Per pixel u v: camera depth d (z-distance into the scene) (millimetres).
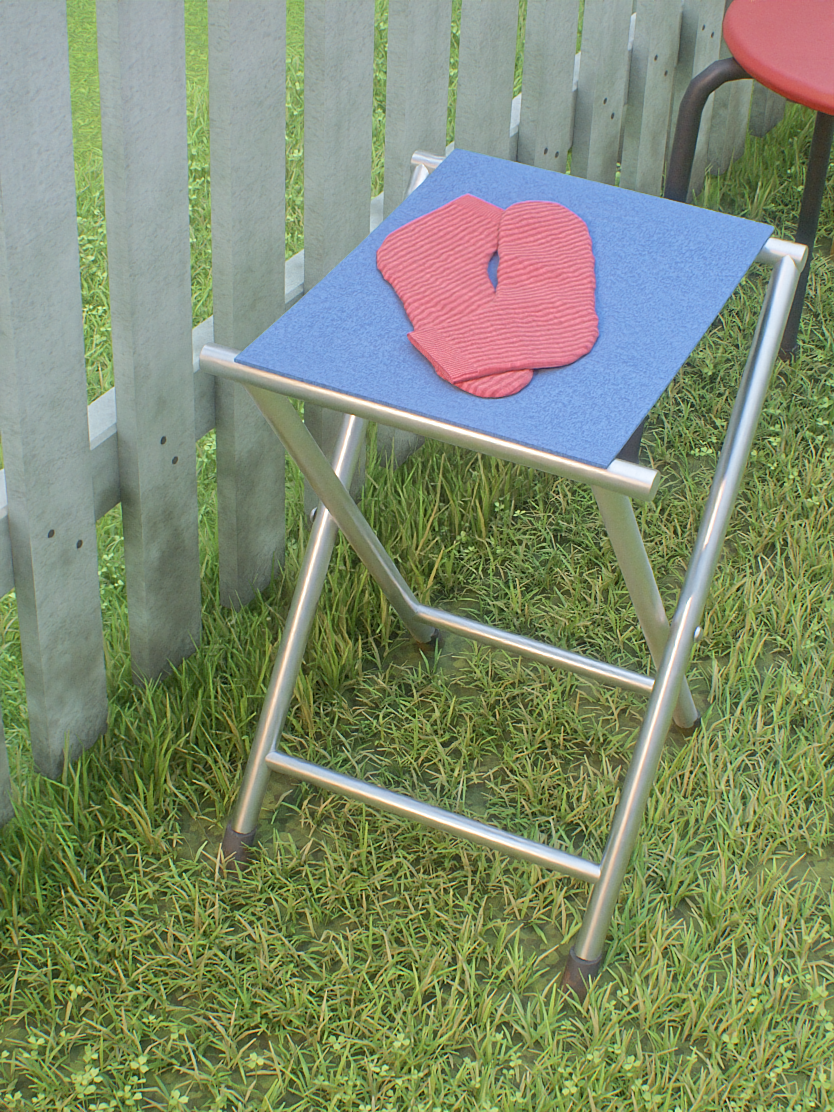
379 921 1496
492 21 1728
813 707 1692
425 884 1509
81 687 1520
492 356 1249
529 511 1900
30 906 1485
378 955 1463
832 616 1769
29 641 1456
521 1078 1385
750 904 1520
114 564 1783
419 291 1319
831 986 1457
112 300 1413
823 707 1678
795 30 1694
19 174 1251
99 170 2400
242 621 1703
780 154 2430
